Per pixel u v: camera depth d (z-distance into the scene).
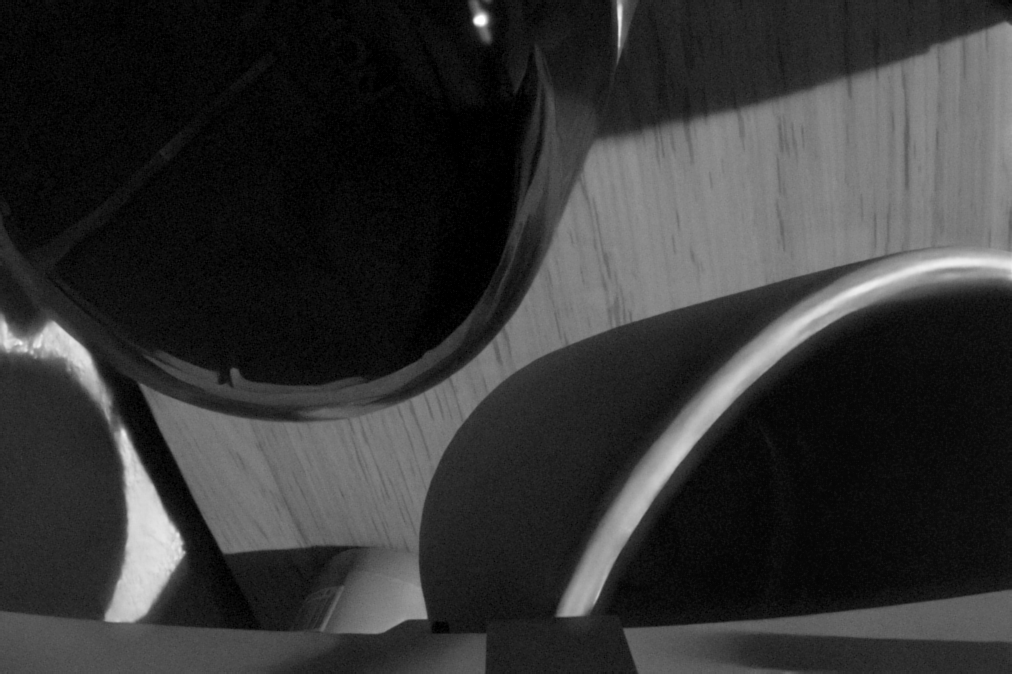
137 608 0.328
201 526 0.367
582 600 0.095
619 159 0.224
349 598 0.299
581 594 0.095
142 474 0.336
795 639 0.062
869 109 0.202
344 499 0.310
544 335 0.256
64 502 0.298
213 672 0.059
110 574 0.316
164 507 0.347
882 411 0.173
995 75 0.190
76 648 0.061
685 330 0.121
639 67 0.211
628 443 0.101
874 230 0.217
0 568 0.268
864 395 0.173
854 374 0.169
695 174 0.221
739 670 0.058
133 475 0.332
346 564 0.313
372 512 0.310
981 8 0.183
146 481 0.338
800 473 0.201
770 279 0.230
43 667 0.057
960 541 0.166
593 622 0.065
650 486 0.097
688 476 0.198
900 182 0.209
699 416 0.099
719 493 0.200
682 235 0.230
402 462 0.294
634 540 0.192
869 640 0.060
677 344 0.117
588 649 0.060
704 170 0.220
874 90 0.199
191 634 0.065
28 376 0.286
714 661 0.060
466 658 0.062
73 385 0.305
